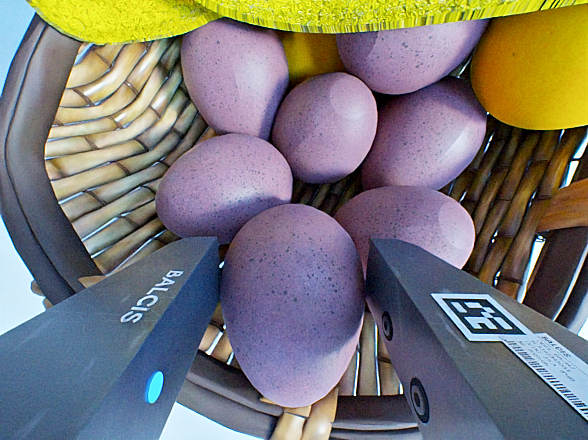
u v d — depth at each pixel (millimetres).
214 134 173
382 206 108
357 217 115
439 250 93
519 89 96
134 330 51
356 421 86
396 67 102
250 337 74
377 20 86
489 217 138
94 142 126
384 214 105
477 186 154
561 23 81
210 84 121
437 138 120
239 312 78
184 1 110
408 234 97
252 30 116
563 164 120
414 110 124
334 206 183
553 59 85
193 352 73
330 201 183
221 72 117
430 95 122
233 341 80
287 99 130
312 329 71
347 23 90
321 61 138
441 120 119
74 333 50
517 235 121
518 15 92
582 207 99
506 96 102
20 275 180
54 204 99
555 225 105
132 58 130
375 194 117
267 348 71
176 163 113
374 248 88
